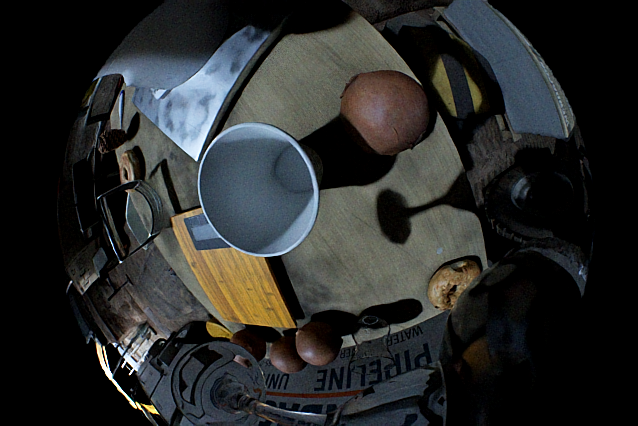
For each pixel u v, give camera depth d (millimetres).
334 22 131
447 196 188
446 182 183
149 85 118
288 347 266
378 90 102
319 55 152
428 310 253
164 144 209
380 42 136
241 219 135
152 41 54
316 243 231
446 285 200
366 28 131
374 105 106
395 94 100
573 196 229
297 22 134
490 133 752
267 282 241
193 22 78
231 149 113
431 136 168
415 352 423
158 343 1486
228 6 105
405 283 237
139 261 1688
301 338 236
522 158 738
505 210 593
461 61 433
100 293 1651
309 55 152
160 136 204
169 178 228
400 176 189
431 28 452
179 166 219
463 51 406
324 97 170
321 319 283
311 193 188
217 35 121
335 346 232
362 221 213
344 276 244
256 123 85
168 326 2318
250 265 234
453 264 208
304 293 265
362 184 198
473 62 416
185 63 124
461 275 193
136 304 2476
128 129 204
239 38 133
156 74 108
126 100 178
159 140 207
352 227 218
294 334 312
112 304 1898
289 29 139
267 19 121
